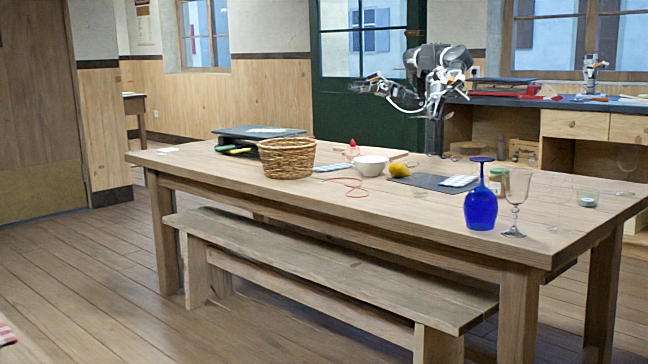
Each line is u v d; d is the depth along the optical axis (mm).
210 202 4799
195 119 7248
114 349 2480
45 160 4432
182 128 7510
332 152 2751
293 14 5642
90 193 4701
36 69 4292
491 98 3733
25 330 2674
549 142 3613
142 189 5321
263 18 5970
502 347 1592
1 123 4178
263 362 2342
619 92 3662
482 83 3906
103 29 4545
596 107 3237
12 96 4203
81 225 4268
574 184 2009
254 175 2301
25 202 4372
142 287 3120
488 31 4251
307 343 2481
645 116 3084
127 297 2999
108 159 4728
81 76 4477
